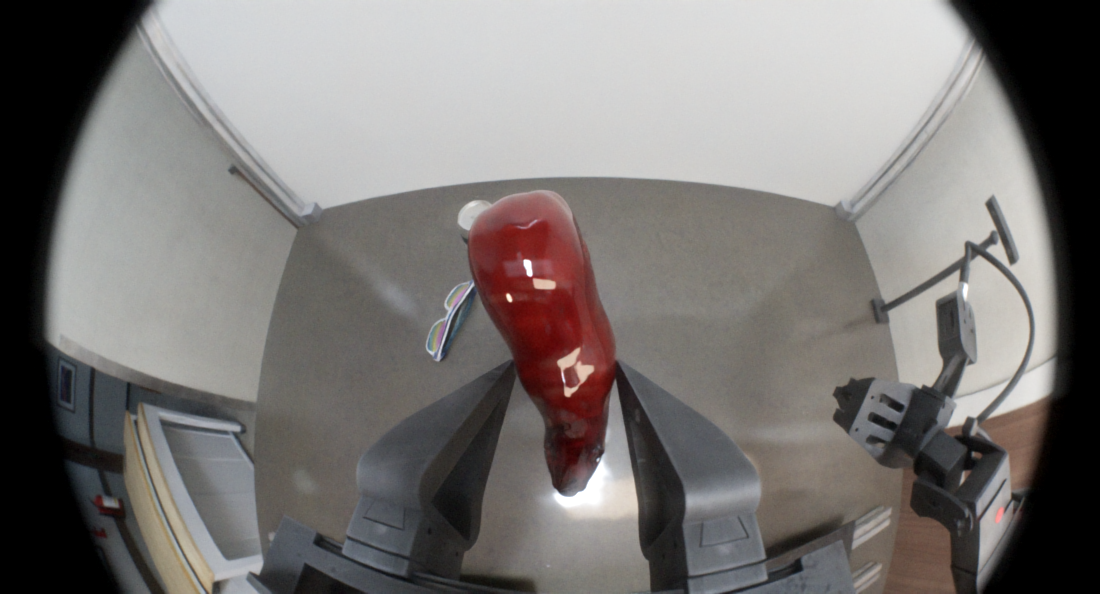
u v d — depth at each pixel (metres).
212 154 0.673
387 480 0.060
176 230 0.563
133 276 0.353
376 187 0.573
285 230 1.294
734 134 0.438
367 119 0.404
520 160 0.540
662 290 0.497
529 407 0.446
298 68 0.265
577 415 0.105
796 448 0.394
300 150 0.425
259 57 0.209
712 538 0.050
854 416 0.133
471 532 0.088
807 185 0.515
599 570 0.360
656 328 0.476
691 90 0.370
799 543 0.334
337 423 0.444
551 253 0.095
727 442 0.066
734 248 0.519
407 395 0.458
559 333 0.101
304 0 0.163
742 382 0.440
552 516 0.392
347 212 0.596
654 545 0.072
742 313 0.477
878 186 0.404
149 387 0.422
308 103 0.335
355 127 0.414
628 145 0.499
